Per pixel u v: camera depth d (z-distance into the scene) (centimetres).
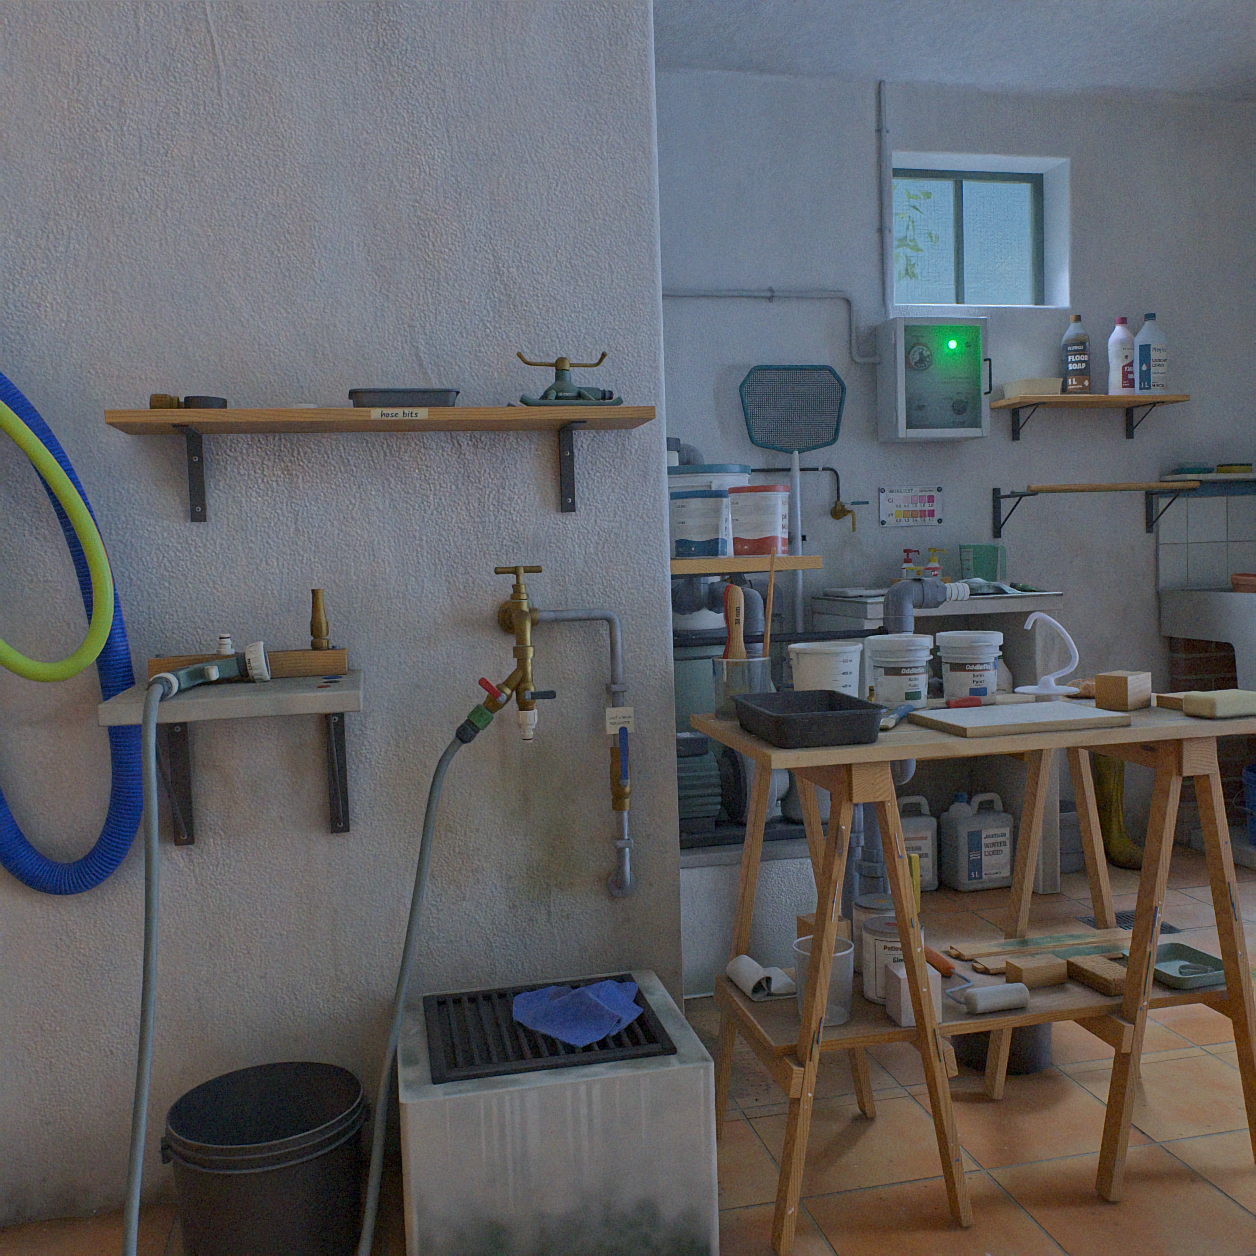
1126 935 221.4
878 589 356.1
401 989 186.7
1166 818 187.4
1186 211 398.4
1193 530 403.8
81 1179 197.3
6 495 189.2
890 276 377.2
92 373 191.0
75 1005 195.5
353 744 203.0
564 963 212.7
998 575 391.0
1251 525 408.5
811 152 369.4
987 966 207.8
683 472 252.8
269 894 201.2
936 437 367.7
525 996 198.9
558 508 207.9
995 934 320.1
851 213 373.2
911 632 242.9
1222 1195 191.1
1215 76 378.2
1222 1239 179.2
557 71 204.1
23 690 191.3
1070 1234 181.8
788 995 199.7
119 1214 196.1
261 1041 202.3
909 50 349.7
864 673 338.2
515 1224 170.2
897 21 330.0
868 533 380.2
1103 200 391.8
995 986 191.4
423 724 205.4
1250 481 407.4
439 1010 202.2
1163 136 395.2
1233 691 193.9
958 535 387.1
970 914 337.7
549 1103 170.3
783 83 366.5
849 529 378.8
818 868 214.9
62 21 186.9
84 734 193.4
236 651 197.6
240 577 197.3
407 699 204.5
